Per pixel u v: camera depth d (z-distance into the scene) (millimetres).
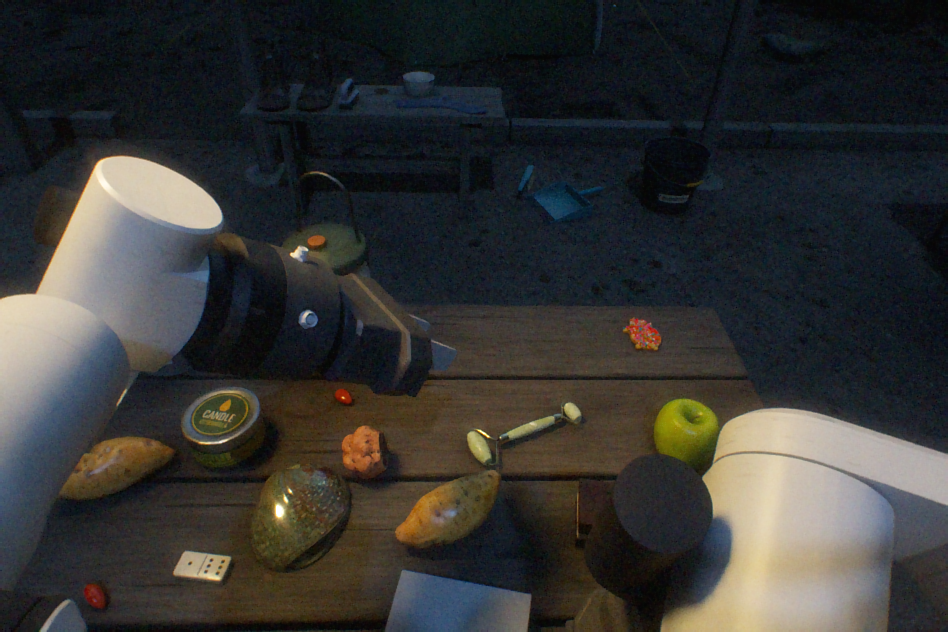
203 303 336
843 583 195
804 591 193
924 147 3259
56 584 555
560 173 2932
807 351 1966
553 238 2465
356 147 3101
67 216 338
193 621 535
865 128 3216
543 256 2360
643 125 3160
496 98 2437
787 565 199
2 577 178
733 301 2166
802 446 220
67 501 623
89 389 240
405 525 579
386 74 3884
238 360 362
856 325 2079
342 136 3133
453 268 2278
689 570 227
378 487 647
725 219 2626
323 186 2760
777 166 3063
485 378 788
